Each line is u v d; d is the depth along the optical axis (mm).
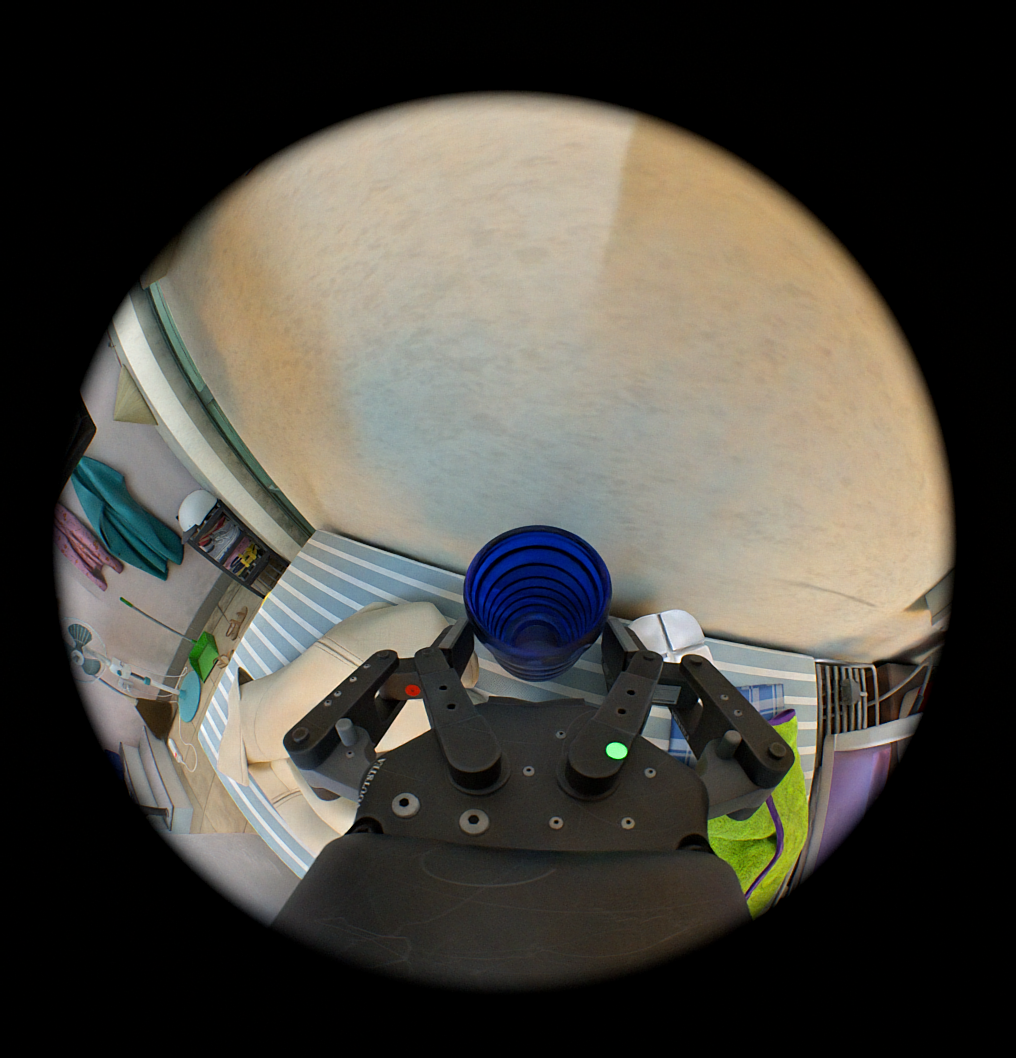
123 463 468
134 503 580
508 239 62
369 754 56
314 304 98
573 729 57
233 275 69
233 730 133
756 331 53
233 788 129
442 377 127
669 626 156
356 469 232
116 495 429
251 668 235
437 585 293
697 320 63
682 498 133
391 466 209
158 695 653
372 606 254
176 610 950
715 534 141
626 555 193
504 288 81
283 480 332
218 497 942
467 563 310
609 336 84
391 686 89
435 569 308
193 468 744
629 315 74
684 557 169
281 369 148
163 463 758
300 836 104
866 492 59
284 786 141
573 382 108
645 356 85
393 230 62
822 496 81
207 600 1206
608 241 53
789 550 118
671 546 166
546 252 63
